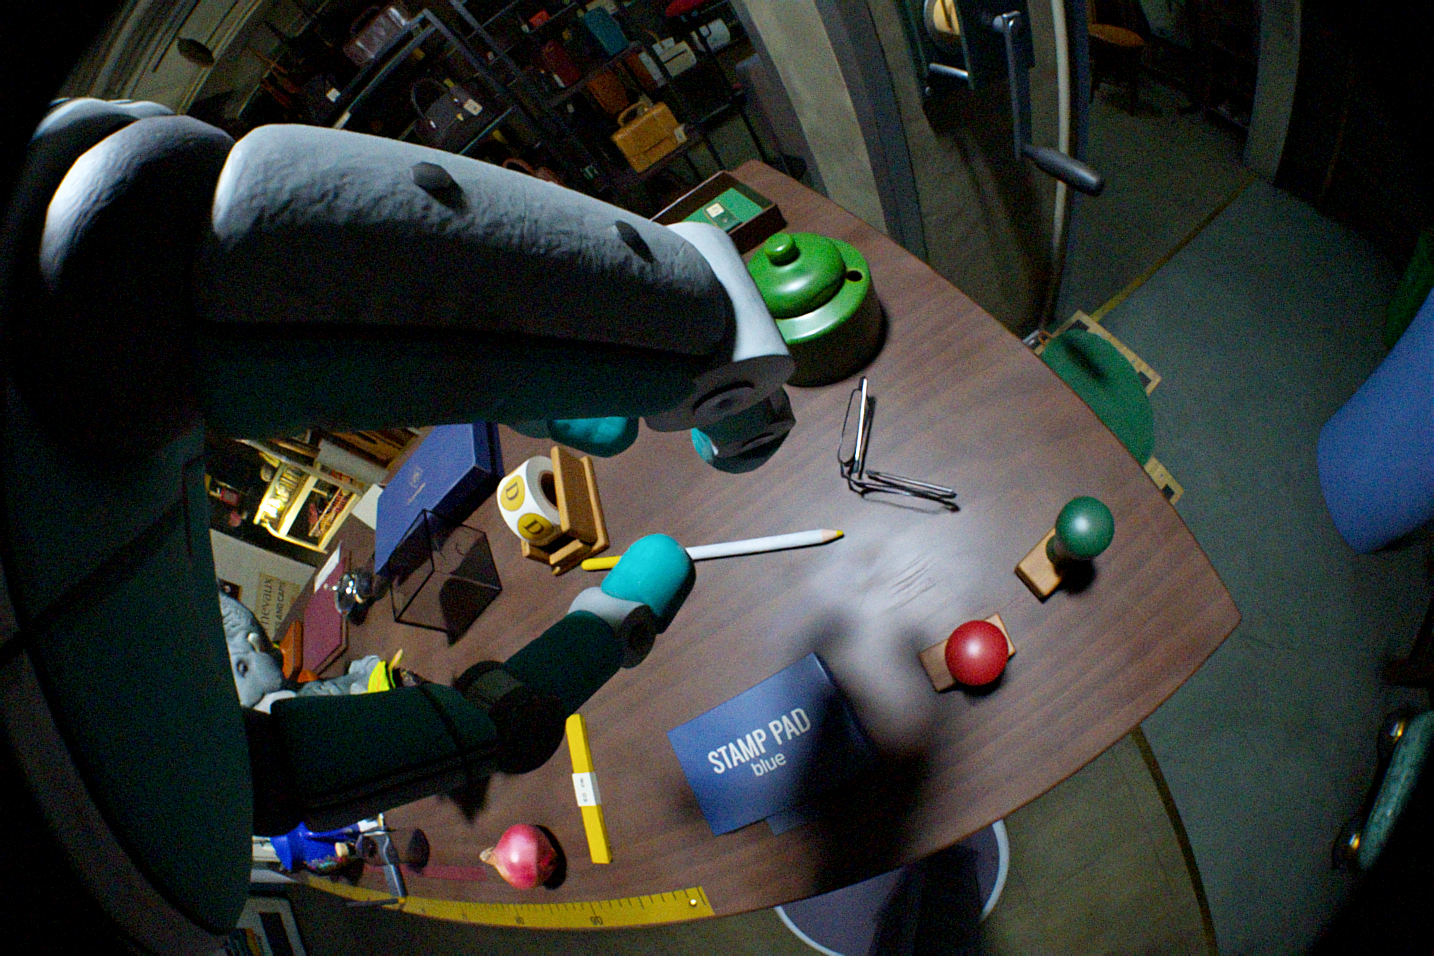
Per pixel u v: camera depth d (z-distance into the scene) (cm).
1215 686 55.0
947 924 33.7
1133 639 15.8
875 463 26.5
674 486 32.8
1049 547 18.2
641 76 218.5
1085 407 21.3
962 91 31.8
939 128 35.2
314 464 182.4
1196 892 30.7
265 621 141.8
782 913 64.1
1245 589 58.0
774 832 18.9
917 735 19.4
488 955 100.4
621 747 26.4
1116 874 48.3
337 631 50.5
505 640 34.8
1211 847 35.5
